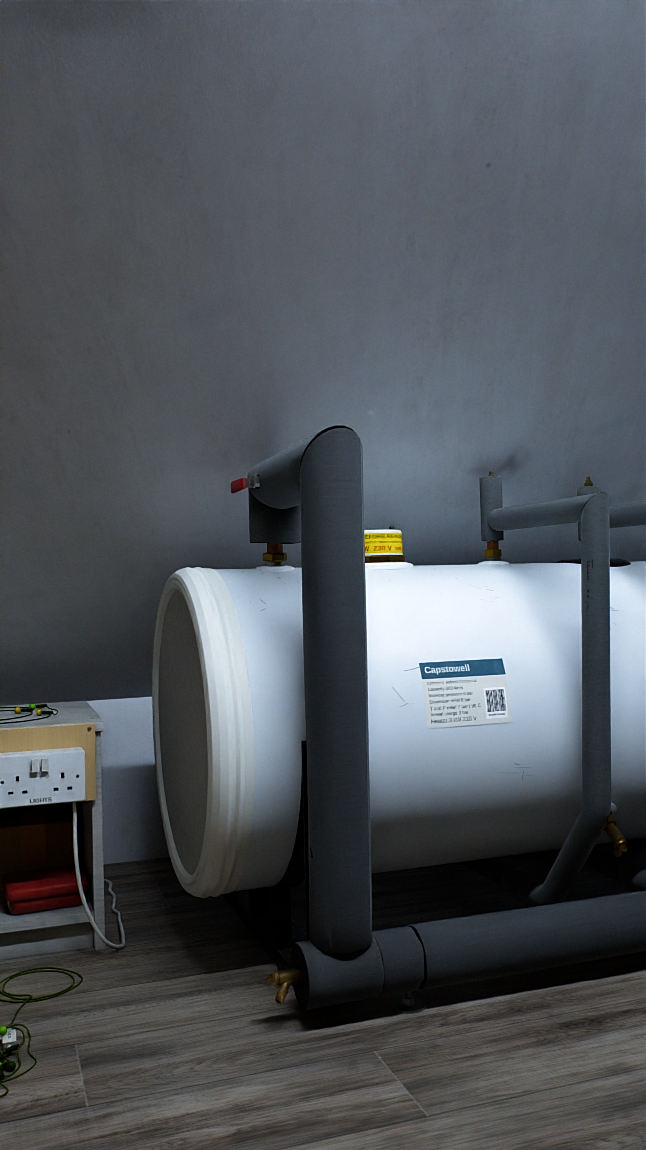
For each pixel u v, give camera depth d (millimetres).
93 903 1680
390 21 1193
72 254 1337
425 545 2028
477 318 1588
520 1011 1403
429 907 1857
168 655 1766
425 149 1336
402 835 1547
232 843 1439
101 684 2152
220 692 1411
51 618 1935
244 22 1156
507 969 1439
